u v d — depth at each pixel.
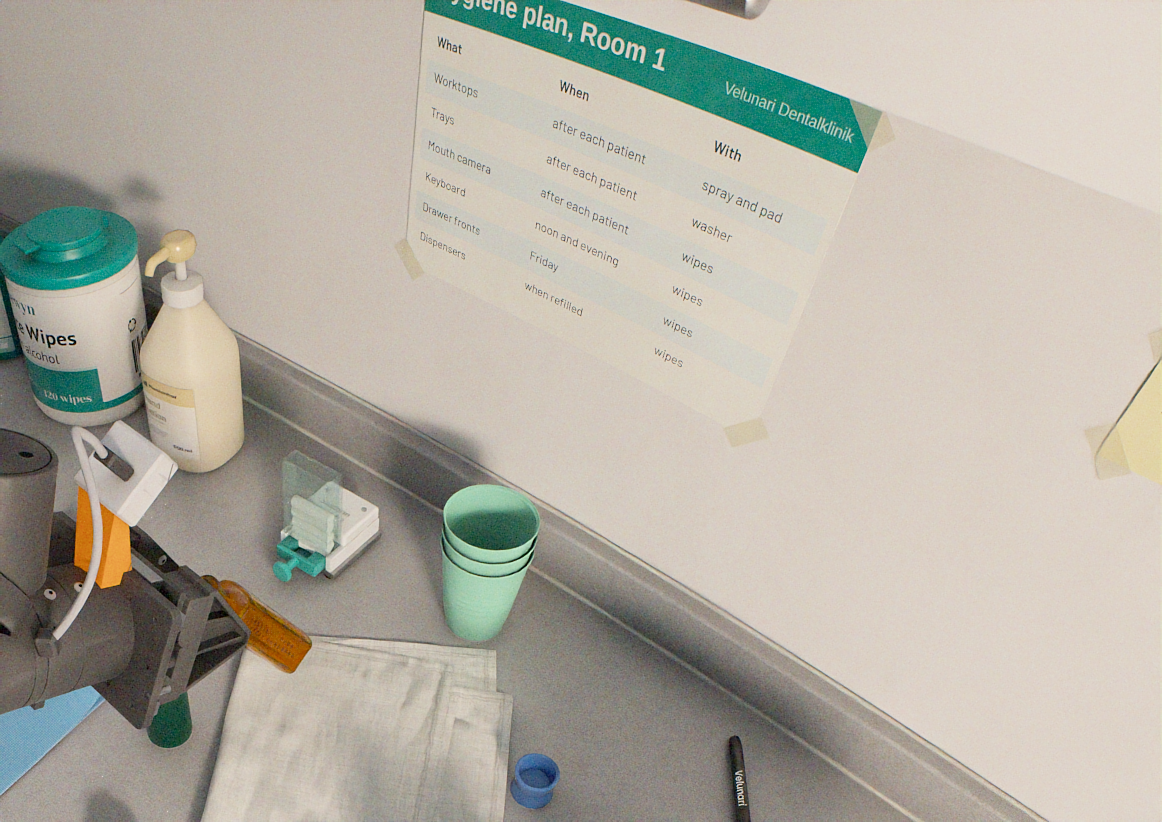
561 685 0.783
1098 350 0.460
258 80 0.729
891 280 0.513
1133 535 0.500
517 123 0.608
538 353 0.722
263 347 0.933
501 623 0.794
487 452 0.826
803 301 0.555
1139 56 0.175
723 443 0.660
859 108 0.467
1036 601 0.564
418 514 0.884
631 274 0.625
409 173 0.694
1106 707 0.569
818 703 0.715
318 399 0.902
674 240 0.588
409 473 0.881
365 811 0.724
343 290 0.818
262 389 0.950
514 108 0.603
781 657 0.728
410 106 0.655
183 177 0.858
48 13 0.832
